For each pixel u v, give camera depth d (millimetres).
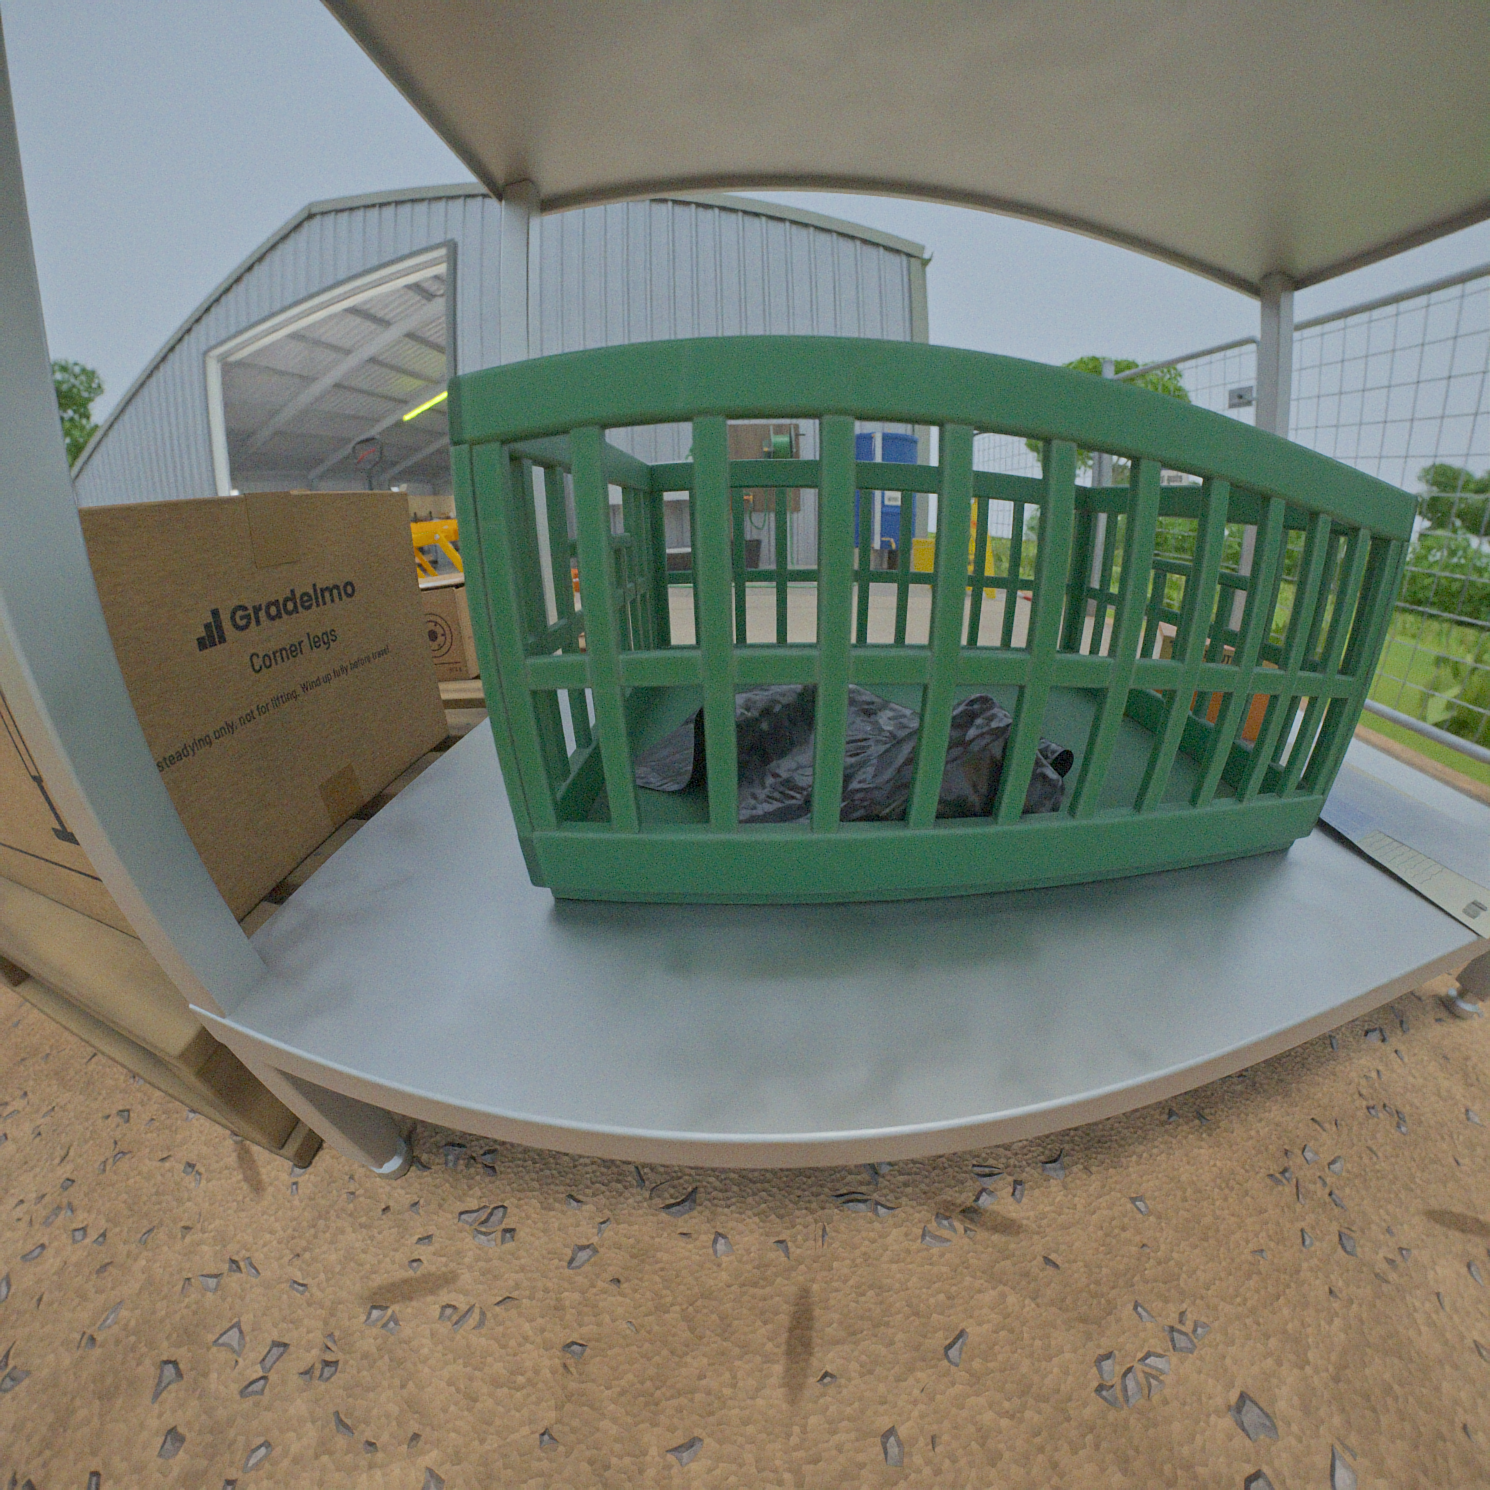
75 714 92
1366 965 130
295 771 326
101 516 146
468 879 252
